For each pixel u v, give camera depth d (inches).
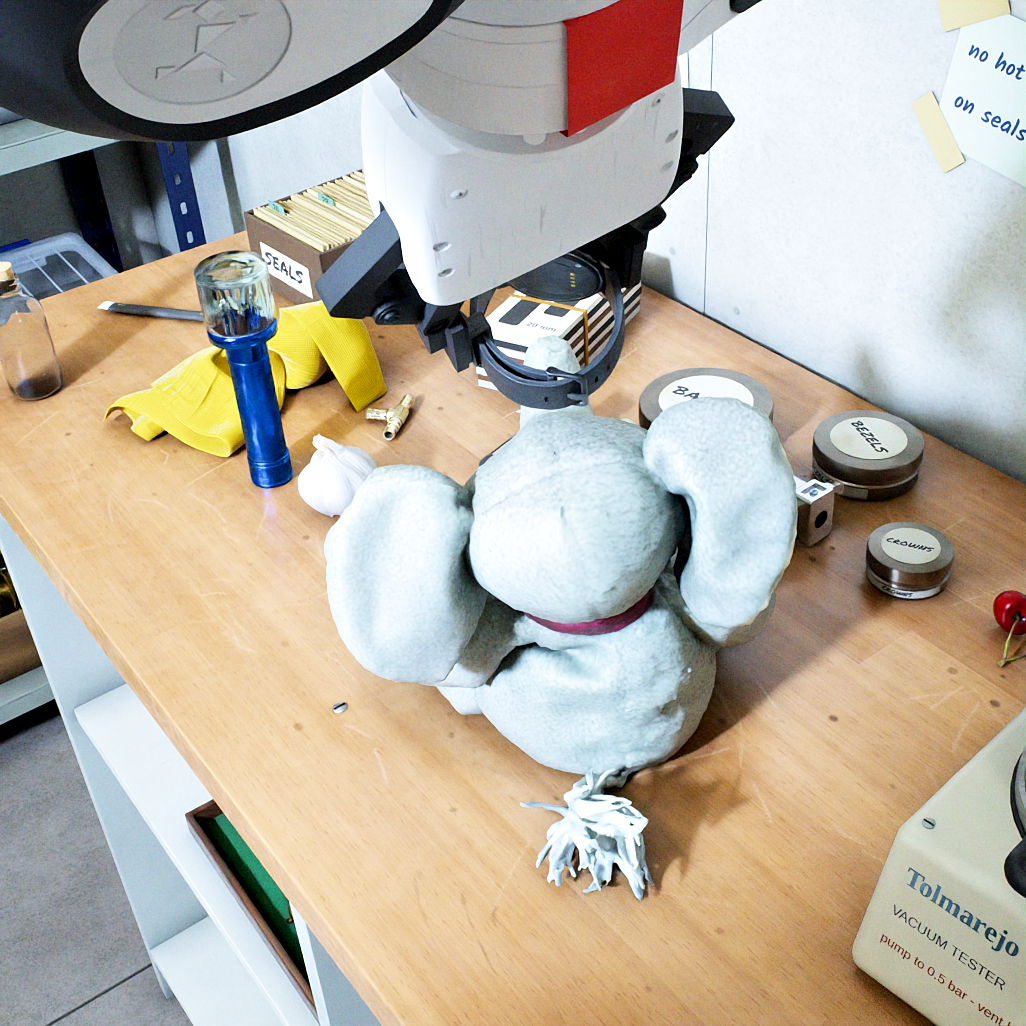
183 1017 61.69
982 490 33.05
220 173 69.05
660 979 22.73
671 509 22.61
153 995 62.70
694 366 38.49
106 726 50.52
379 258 17.43
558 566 21.97
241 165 66.40
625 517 22.04
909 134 32.31
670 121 16.62
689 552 23.47
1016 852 19.47
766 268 38.32
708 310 41.20
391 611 22.96
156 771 48.55
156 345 41.31
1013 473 33.89
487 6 11.98
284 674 29.24
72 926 66.07
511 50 12.49
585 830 23.96
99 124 10.21
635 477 22.17
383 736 27.60
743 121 36.71
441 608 22.96
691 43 13.92
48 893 67.76
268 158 63.42
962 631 29.09
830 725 27.12
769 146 36.29
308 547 32.79
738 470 21.76
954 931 20.83
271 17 9.78
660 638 24.25
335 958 24.51
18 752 75.73
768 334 39.38
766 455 21.78
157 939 60.15
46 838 70.62
